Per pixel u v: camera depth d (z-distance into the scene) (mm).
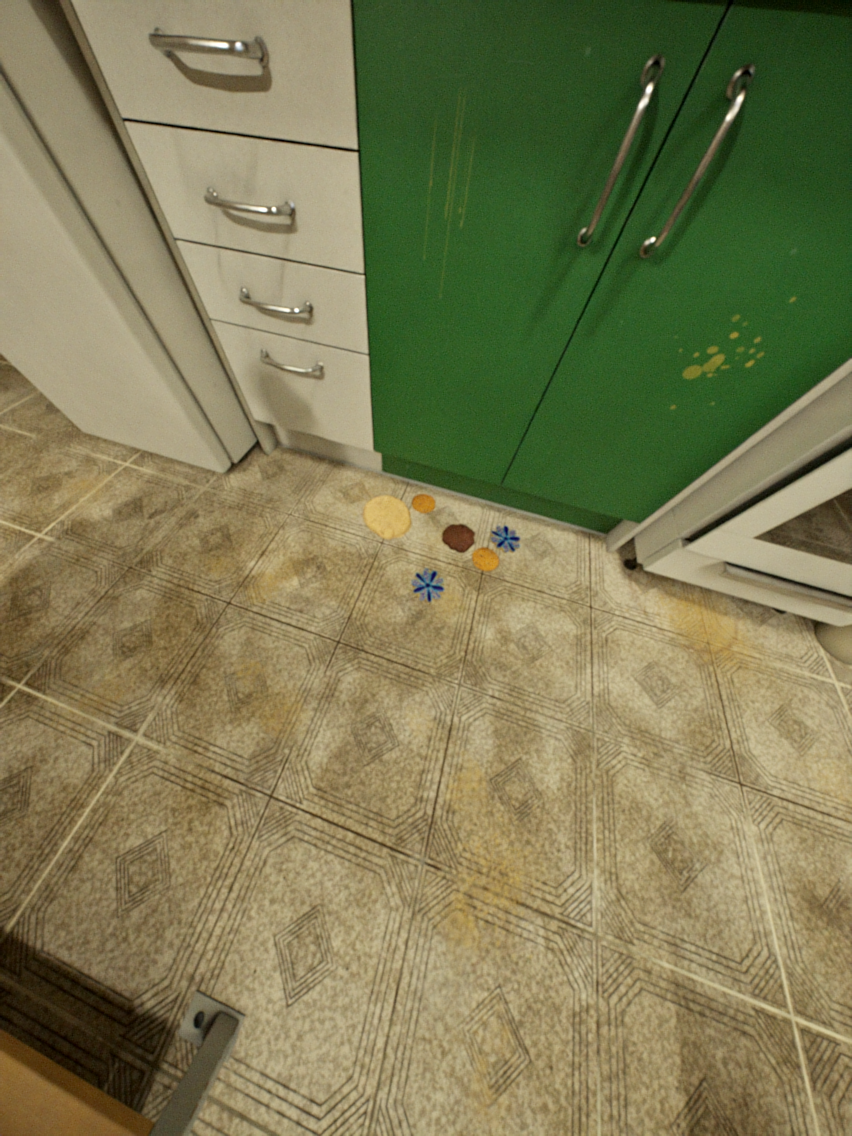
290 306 630
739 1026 470
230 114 432
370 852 550
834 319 416
